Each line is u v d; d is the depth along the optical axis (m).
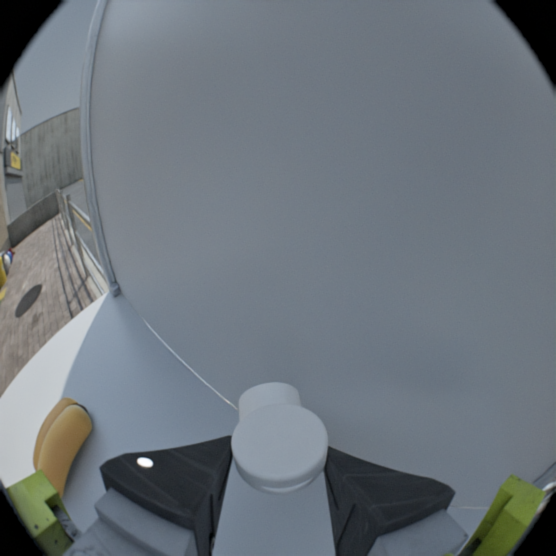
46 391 0.151
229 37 0.060
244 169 0.091
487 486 0.071
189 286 0.162
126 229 0.203
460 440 0.081
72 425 0.121
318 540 0.121
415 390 0.089
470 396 0.069
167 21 0.062
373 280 0.081
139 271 0.225
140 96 0.103
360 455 0.141
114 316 0.302
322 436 0.067
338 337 0.103
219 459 0.055
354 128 0.060
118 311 0.312
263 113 0.073
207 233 0.123
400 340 0.084
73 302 1.405
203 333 0.184
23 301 1.162
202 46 0.067
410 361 0.085
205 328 0.177
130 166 0.146
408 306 0.076
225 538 0.117
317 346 0.113
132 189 0.159
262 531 0.128
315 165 0.074
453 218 0.053
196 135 0.095
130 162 0.144
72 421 0.124
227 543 0.113
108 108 0.135
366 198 0.069
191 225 0.129
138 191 0.153
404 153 0.054
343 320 0.097
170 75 0.083
